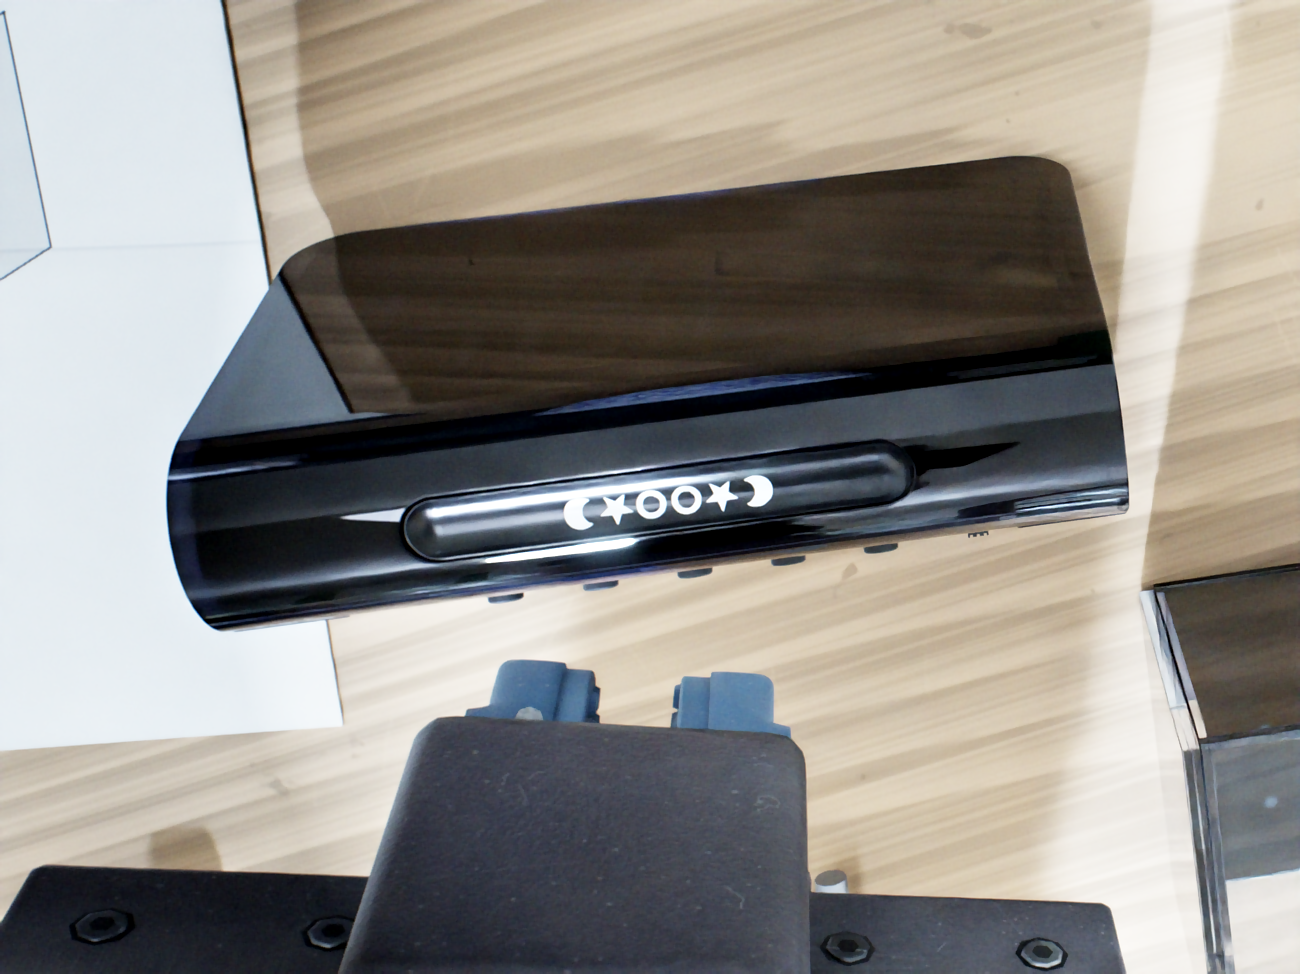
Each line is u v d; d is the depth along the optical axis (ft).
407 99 1.223
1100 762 1.427
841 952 0.569
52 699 1.305
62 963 0.510
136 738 1.324
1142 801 1.442
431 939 0.437
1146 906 1.469
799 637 1.367
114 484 1.266
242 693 1.321
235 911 0.540
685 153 1.255
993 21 1.255
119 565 1.283
